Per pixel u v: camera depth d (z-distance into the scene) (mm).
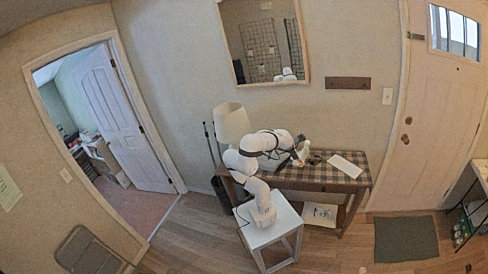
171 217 2001
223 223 1801
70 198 971
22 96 591
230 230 1709
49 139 831
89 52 1564
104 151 2335
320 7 717
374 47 709
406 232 1025
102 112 1766
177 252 1580
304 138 835
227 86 1246
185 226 1855
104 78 1476
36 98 698
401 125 866
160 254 1577
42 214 721
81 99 2281
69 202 958
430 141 787
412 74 664
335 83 929
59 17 695
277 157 1182
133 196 2462
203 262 1450
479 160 485
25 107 627
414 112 771
